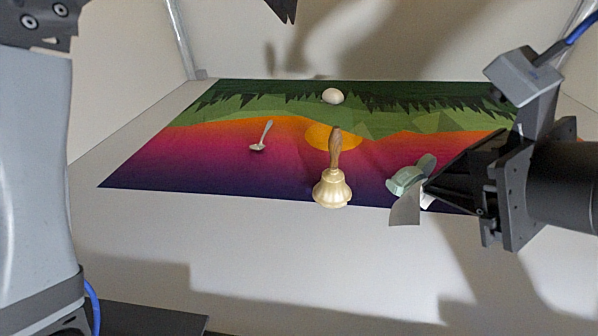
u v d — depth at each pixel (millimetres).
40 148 155
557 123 189
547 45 866
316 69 1032
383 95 895
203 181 562
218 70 1096
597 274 367
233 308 349
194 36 1020
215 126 761
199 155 643
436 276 374
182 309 350
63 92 159
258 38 989
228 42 1015
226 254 416
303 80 1045
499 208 173
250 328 328
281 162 607
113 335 305
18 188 150
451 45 908
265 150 650
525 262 386
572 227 162
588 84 772
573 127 195
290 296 359
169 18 953
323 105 843
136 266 405
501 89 173
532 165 172
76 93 639
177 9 952
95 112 693
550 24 829
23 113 144
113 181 574
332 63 1008
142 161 632
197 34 1013
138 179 576
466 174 230
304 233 443
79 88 646
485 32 868
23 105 143
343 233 440
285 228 453
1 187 144
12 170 146
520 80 162
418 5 848
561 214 161
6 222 150
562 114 741
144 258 416
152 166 614
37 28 137
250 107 858
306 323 331
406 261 394
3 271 154
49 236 170
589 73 771
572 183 152
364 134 693
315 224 458
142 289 375
